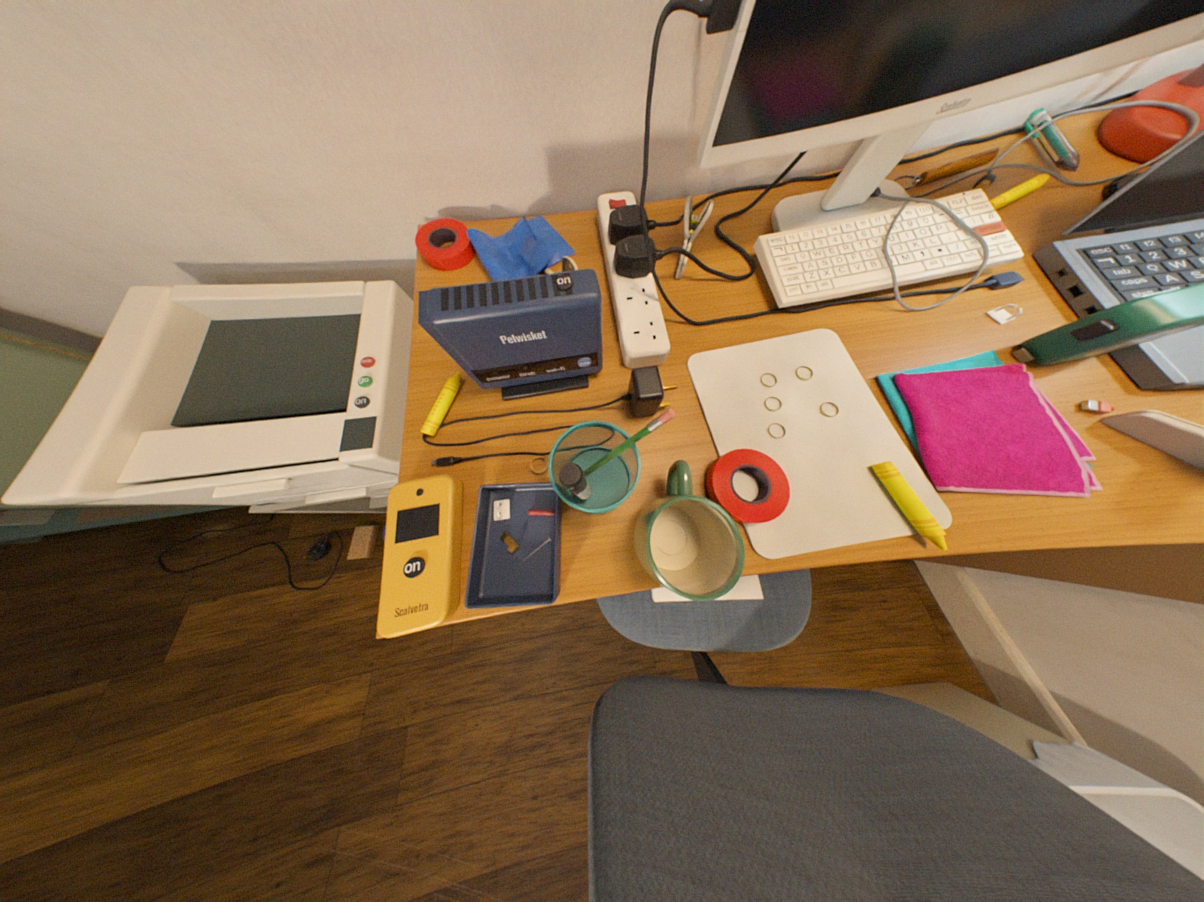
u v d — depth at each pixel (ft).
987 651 2.775
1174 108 1.426
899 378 1.105
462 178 1.380
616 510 0.999
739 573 0.668
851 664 2.858
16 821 2.717
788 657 2.868
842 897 0.671
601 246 1.421
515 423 1.114
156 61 1.100
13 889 2.615
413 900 2.452
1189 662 2.049
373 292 1.500
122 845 2.633
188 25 1.040
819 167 1.588
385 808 2.594
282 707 2.821
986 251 1.211
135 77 1.130
